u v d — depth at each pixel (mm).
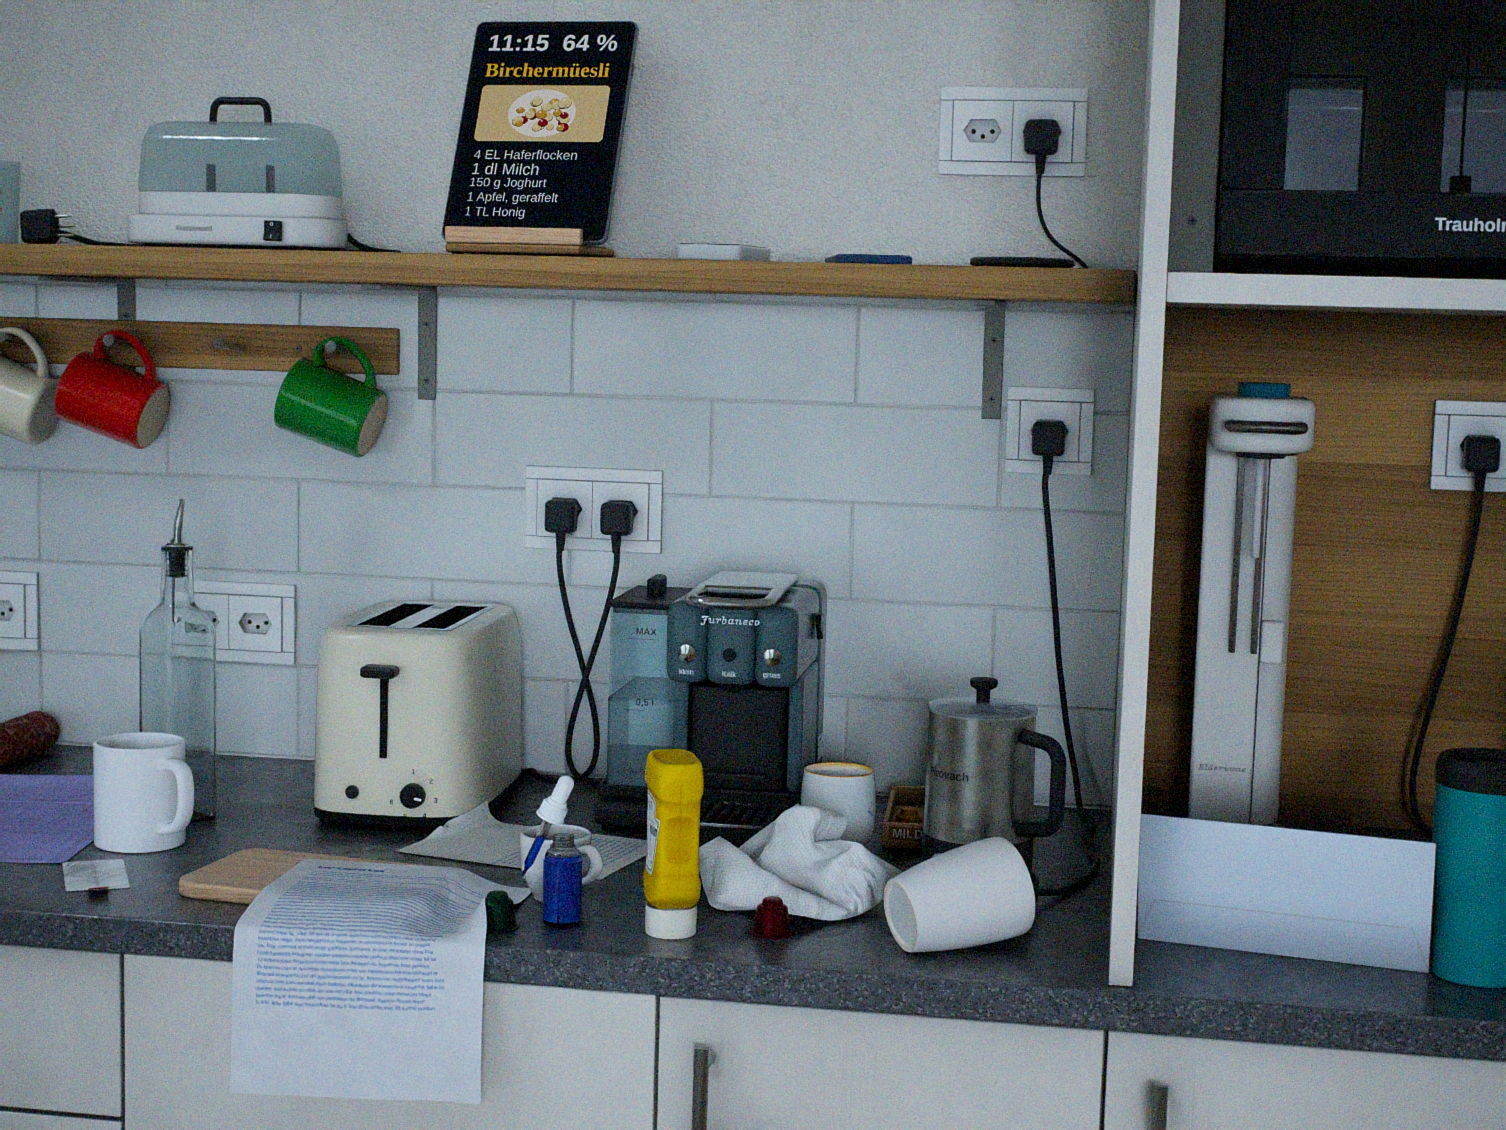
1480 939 1683
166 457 2395
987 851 1744
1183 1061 1665
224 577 2399
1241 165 1612
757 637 2015
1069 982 1674
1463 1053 1615
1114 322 2212
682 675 2028
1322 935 1742
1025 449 2230
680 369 2290
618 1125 1745
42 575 2434
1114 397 2220
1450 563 2178
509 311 2313
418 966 1734
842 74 2236
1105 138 2201
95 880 1886
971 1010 1672
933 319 2241
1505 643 2178
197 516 2396
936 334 2242
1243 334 2186
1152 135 1593
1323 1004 1637
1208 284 1600
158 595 2414
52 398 2359
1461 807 1677
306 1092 1747
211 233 2206
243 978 1757
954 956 1734
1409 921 1713
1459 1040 1614
